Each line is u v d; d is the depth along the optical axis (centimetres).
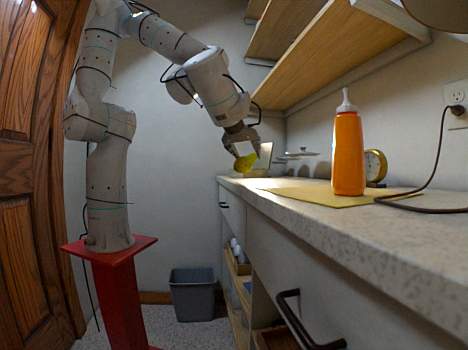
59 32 63.5
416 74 41.2
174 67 117.5
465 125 29.6
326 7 37.2
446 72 32.6
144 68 113.8
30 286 50.4
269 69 129.4
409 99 44.7
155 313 105.2
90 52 43.3
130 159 113.0
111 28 46.5
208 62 42.1
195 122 120.4
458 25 20.2
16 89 47.2
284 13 79.8
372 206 22.8
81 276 87.9
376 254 10.7
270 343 45.0
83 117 41.7
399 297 8.4
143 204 114.6
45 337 50.2
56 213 72.0
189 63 43.0
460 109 29.2
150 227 115.3
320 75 73.3
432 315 6.2
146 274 114.4
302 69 69.8
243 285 78.4
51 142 69.7
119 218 51.5
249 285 73.0
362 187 30.9
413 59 41.2
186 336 88.8
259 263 39.6
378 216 17.7
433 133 38.3
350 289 14.1
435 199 24.2
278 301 20.7
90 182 47.8
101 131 47.6
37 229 60.0
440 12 20.7
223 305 119.8
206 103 50.0
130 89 112.4
